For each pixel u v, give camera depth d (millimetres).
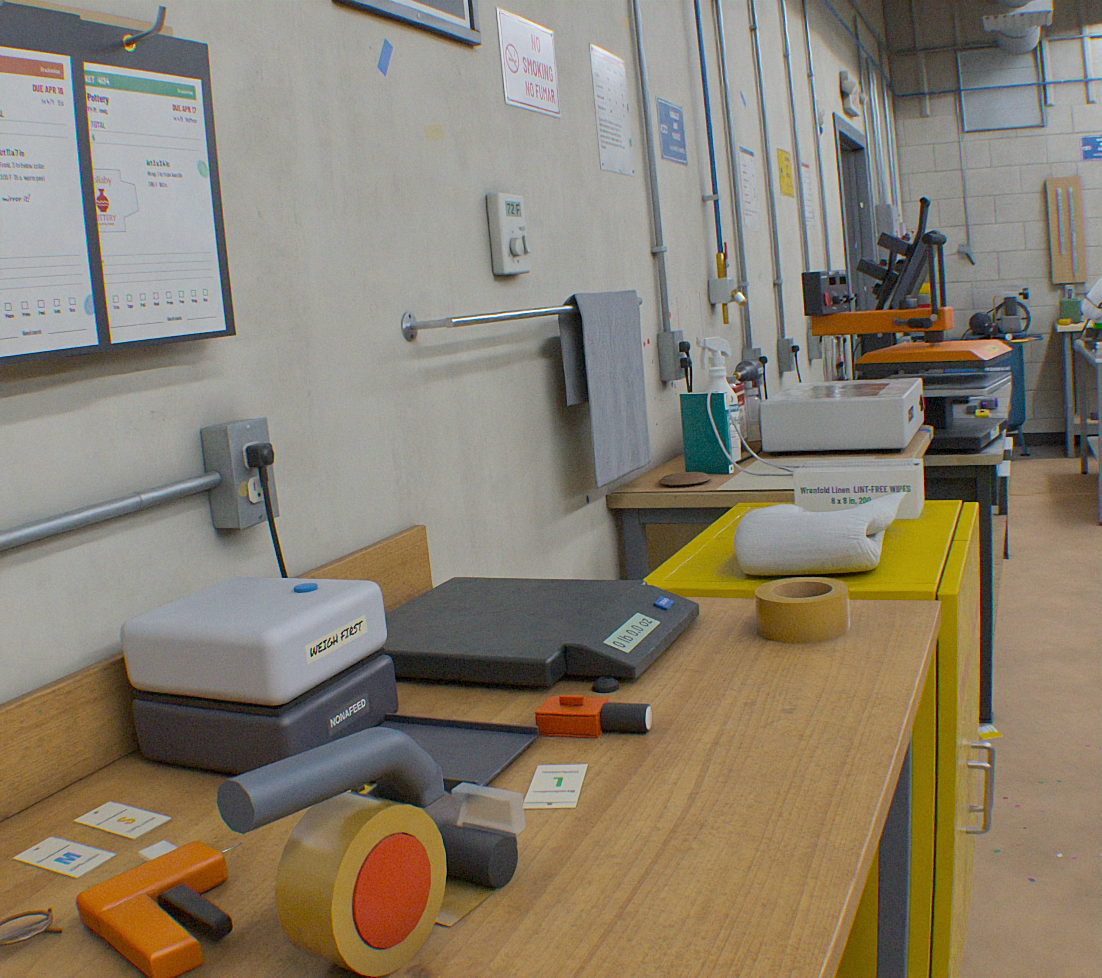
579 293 2003
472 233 1811
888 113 7033
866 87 6361
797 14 4469
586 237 2258
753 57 3677
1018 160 7345
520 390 1967
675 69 2849
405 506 1615
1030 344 7570
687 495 2253
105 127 1019
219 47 1235
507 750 1002
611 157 2394
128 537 1115
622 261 2446
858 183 6089
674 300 2779
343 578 1439
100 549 1078
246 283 1292
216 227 1174
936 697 1460
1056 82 7086
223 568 1251
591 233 2283
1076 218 7208
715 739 1002
